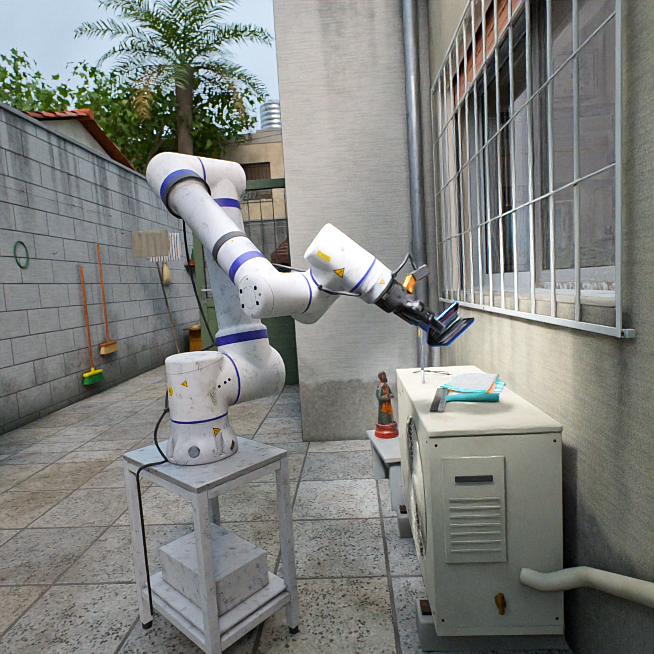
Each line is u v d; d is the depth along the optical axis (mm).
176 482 1151
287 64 2764
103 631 1404
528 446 1109
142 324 6077
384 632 1328
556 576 1085
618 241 875
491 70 2269
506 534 1135
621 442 941
